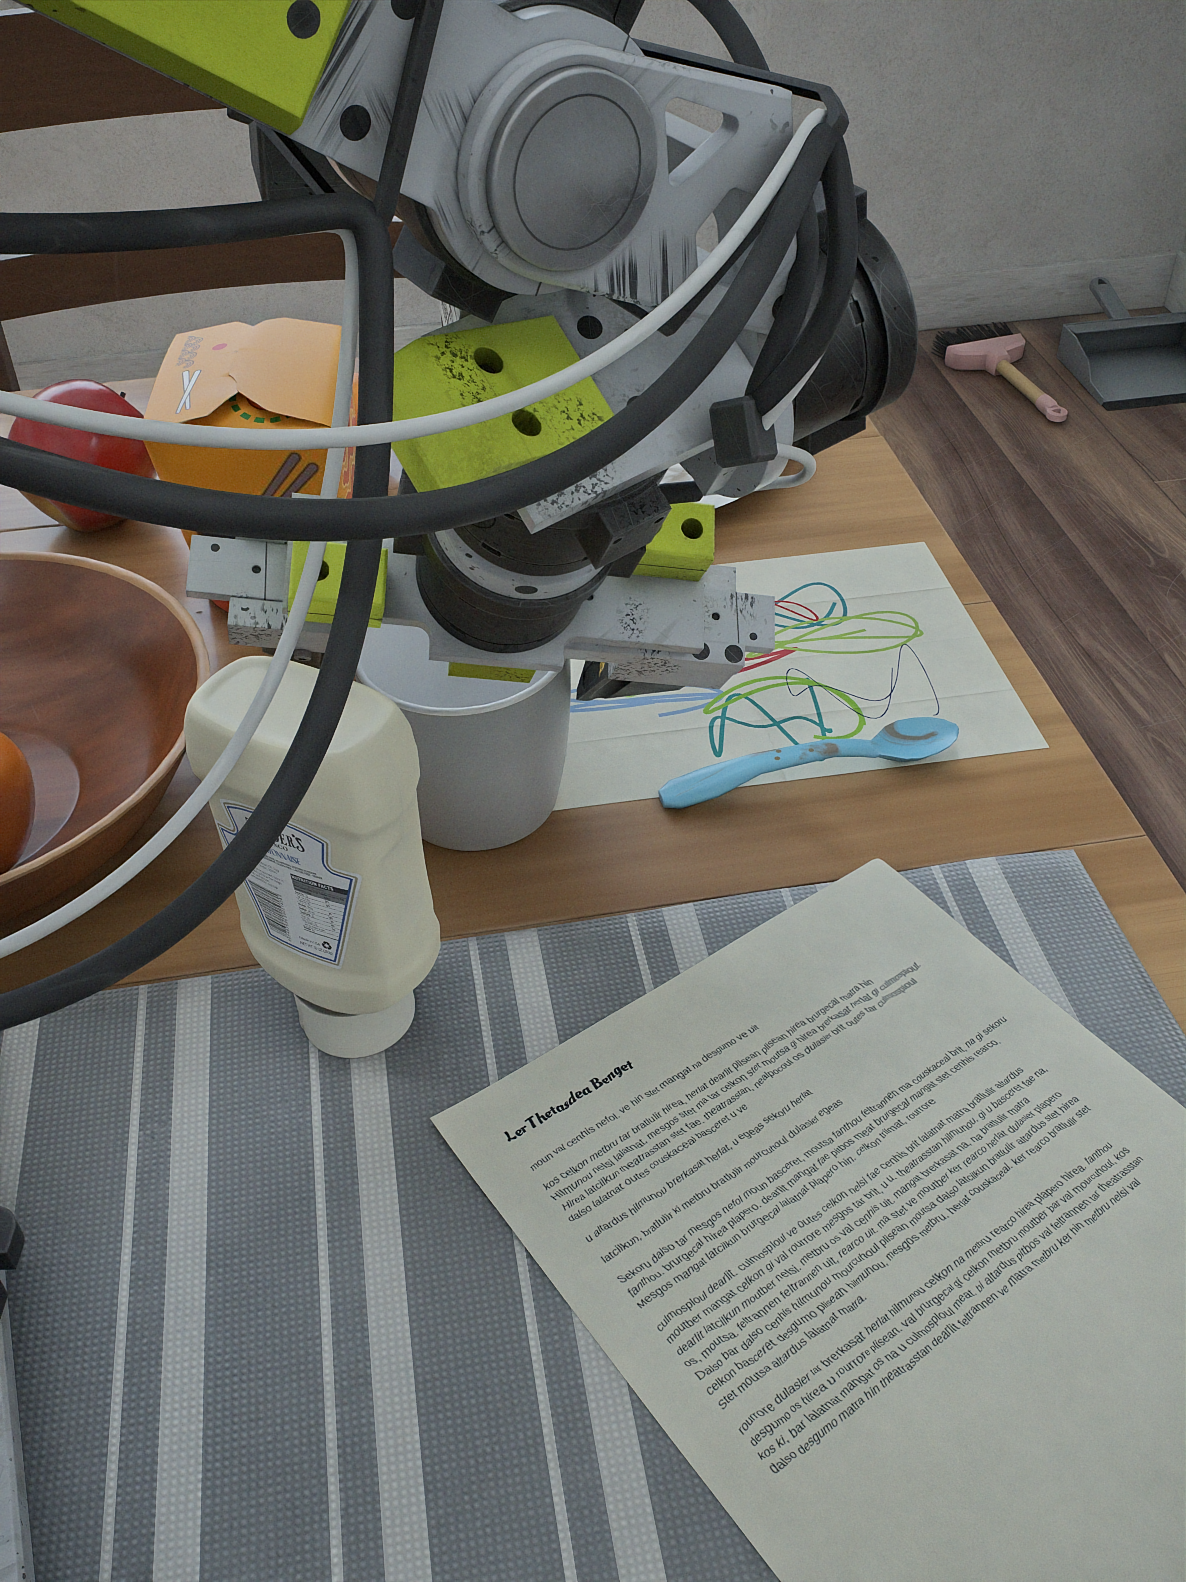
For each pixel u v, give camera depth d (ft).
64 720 2.131
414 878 1.565
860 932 1.837
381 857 1.475
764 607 1.726
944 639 2.308
